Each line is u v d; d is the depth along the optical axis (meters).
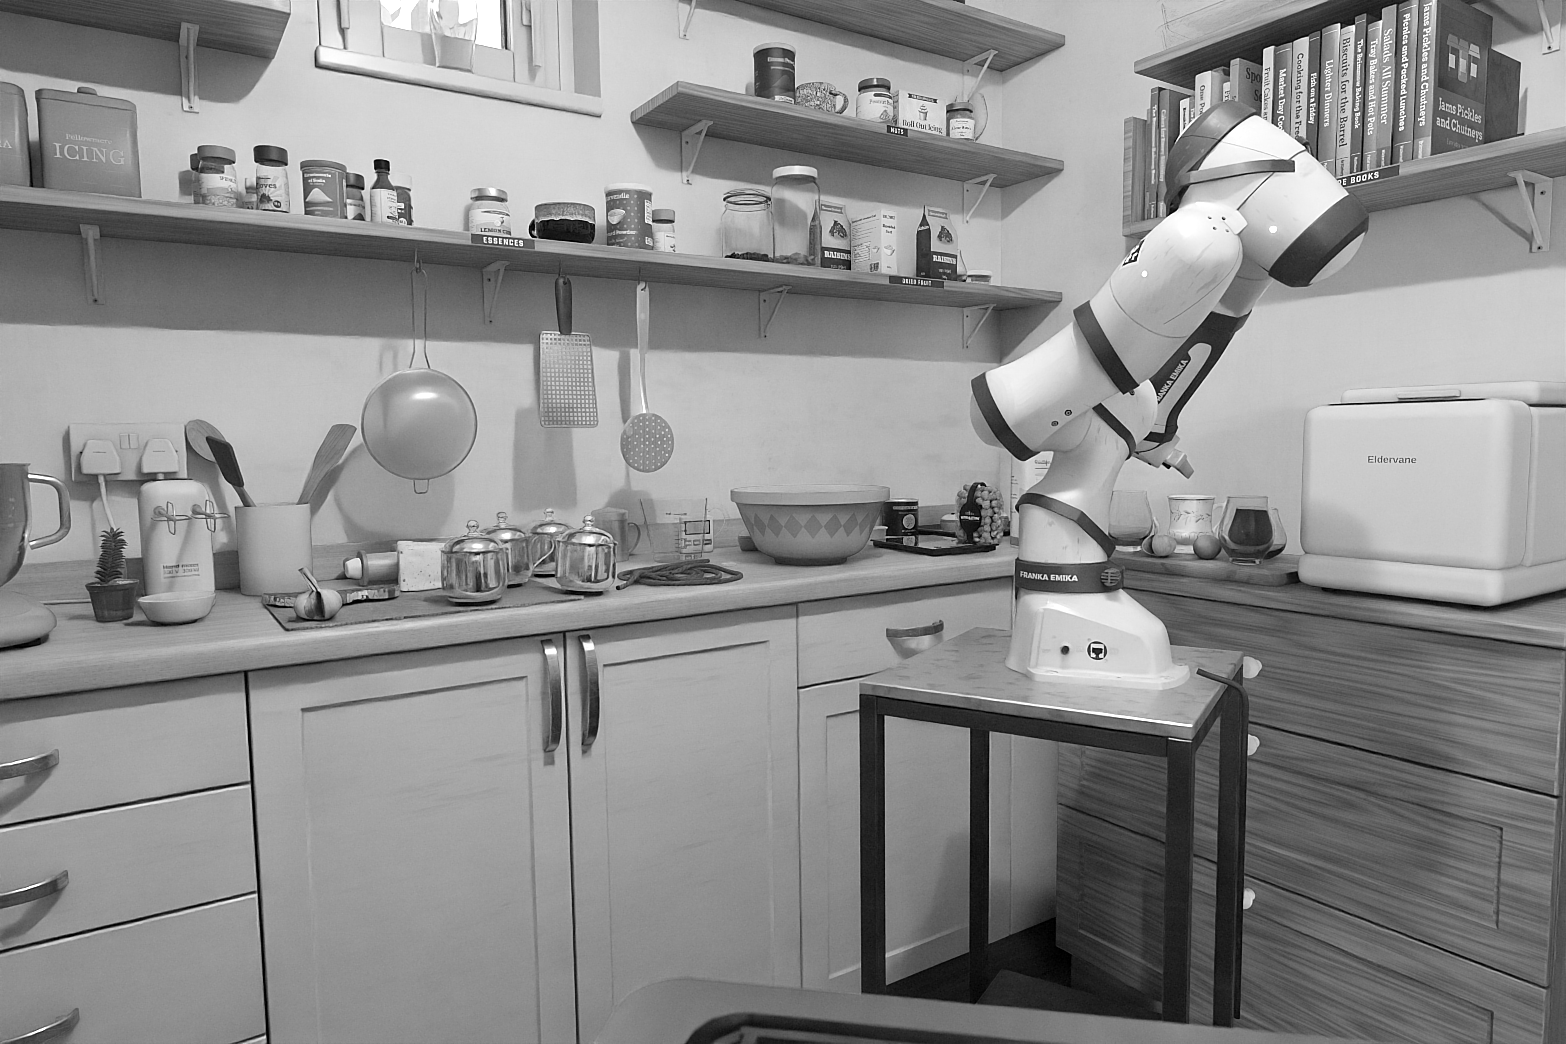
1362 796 1.408
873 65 2.218
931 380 2.374
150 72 1.484
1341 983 1.449
